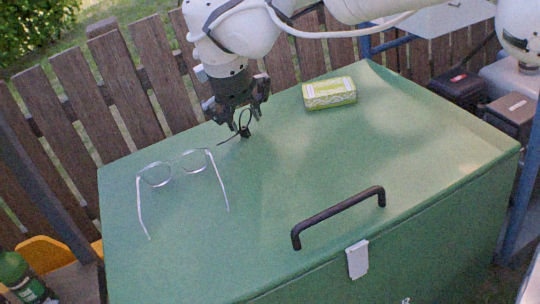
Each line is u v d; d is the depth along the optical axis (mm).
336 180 615
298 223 508
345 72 900
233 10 474
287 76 1231
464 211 596
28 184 776
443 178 560
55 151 1065
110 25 970
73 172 1120
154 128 1152
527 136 739
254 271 512
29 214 1128
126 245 607
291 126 769
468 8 843
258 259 527
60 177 1112
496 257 864
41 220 1155
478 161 567
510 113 735
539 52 284
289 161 682
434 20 823
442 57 1440
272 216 586
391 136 670
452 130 642
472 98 879
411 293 672
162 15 3944
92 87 1016
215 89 648
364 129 705
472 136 617
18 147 744
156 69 1061
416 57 1392
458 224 610
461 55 1479
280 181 646
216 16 490
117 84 1041
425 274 654
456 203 572
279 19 503
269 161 696
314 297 547
